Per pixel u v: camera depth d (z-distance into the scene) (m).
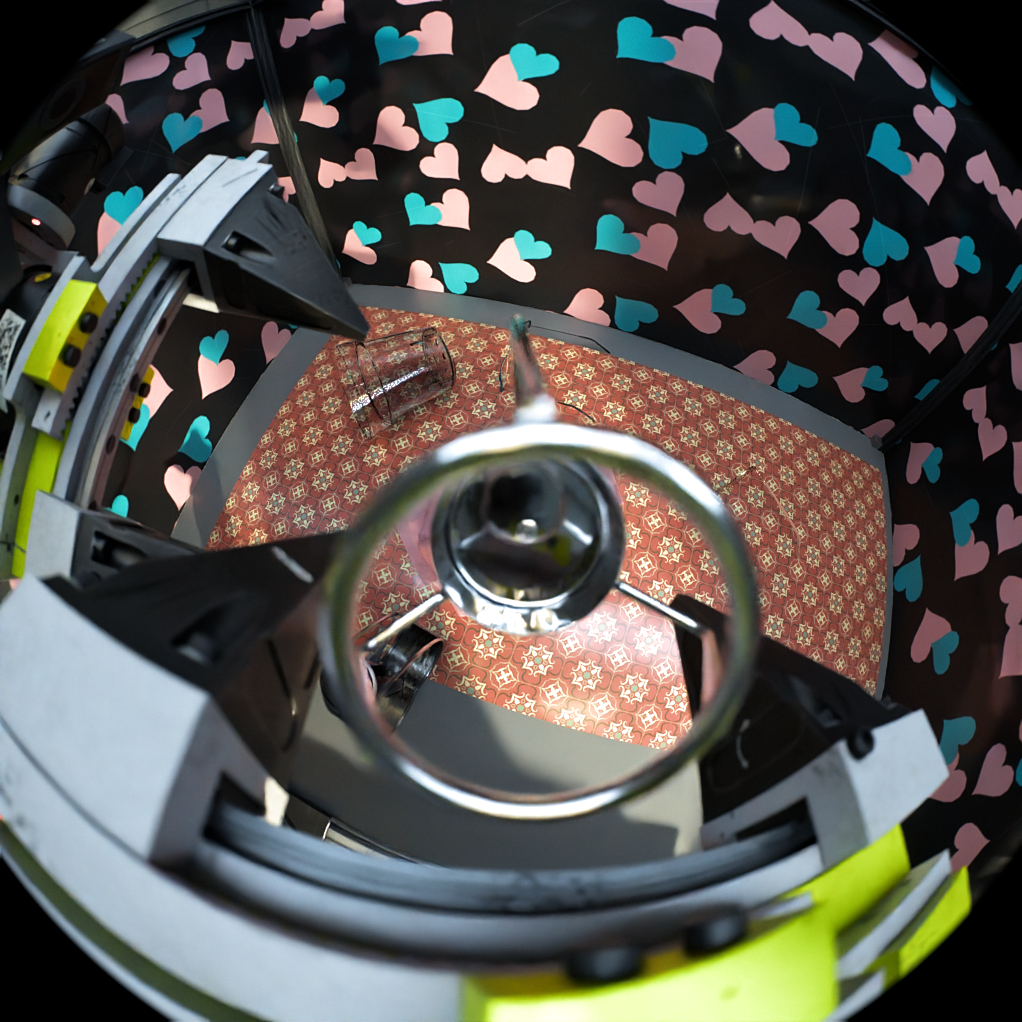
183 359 0.402
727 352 0.530
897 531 0.422
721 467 0.485
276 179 0.084
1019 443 0.152
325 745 0.362
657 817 0.322
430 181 0.424
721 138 0.246
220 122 0.228
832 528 0.445
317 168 0.414
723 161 0.272
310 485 0.489
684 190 0.331
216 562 0.055
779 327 0.441
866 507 0.455
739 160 0.261
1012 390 0.157
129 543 0.065
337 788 0.341
